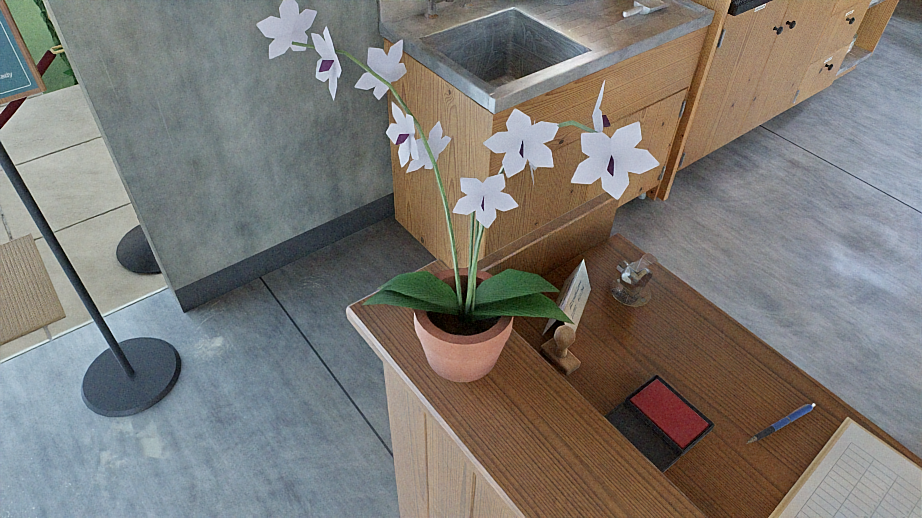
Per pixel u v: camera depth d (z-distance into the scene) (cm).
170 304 234.4
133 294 237.4
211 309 233.1
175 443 195.4
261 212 227.0
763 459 89.5
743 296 242.8
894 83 359.7
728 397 96.6
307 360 218.2
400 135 59.5
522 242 105.1
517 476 73.6
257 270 242.0
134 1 161.6
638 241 263.1
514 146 52.6
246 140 206.0
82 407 203.4
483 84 182.5
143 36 167.9
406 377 83.0
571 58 197.0
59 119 317.5
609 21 215.5
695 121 262.4
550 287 78.4
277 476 188.7
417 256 254.4
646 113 233.7
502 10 219.7
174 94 182.4
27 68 140.4
